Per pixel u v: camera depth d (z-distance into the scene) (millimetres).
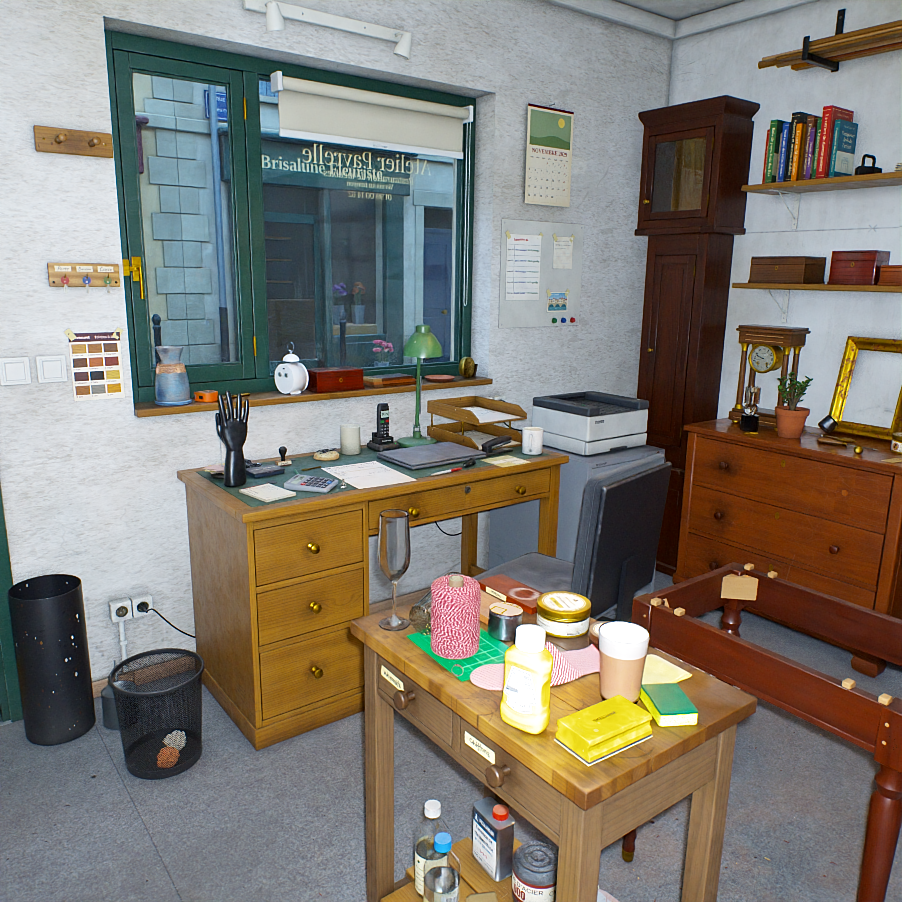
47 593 2387
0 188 2137
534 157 3241
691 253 3413
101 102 2246
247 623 2232
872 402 3102
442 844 1397
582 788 964
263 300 2792
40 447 2326
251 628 2211
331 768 2220
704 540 3266
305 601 2303
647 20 3448
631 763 1015
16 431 2278
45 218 2218
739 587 1897
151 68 2424
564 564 2571
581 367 3683
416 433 2955
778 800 2108
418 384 2873
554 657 1242
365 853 1895
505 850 1561
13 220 2171
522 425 3522
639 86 3557
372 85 2887
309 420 2859
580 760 1020
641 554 2269
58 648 2249
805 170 3029
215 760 2248
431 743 2345
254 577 2185
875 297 3042
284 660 2299
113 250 2343
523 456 2821
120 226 2456
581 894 1022
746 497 3078
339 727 2421
